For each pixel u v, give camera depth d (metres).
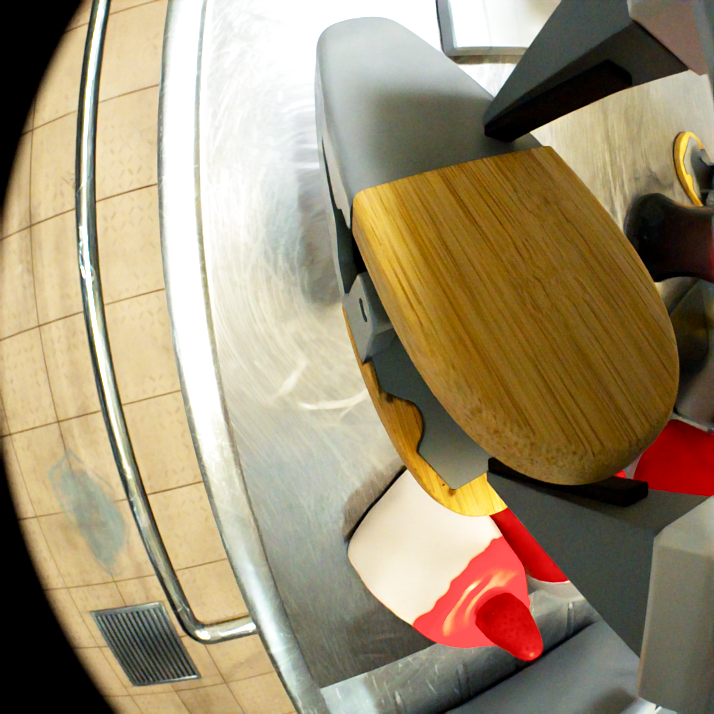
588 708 0.273
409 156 0.078
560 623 0.356
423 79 0.093
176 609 0.189
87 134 0.135
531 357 0.062
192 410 0.172
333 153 0.079
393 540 0.219
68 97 0.594
